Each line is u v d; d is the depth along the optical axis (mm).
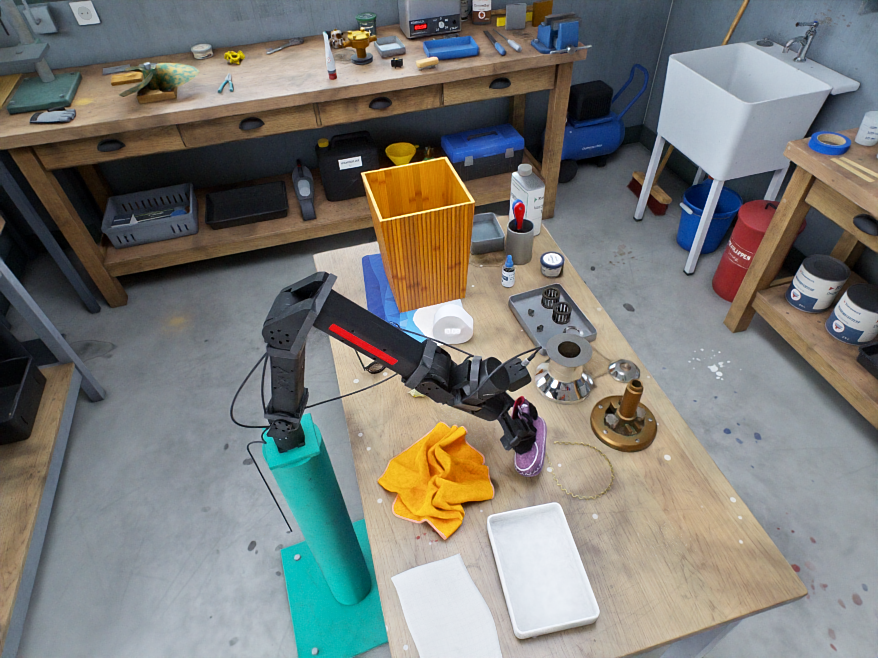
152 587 1769
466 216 1266
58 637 1681
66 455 2128
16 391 2034
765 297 2214
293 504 1230
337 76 2307
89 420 2239
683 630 900
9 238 2893
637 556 984
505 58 2365
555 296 1459
